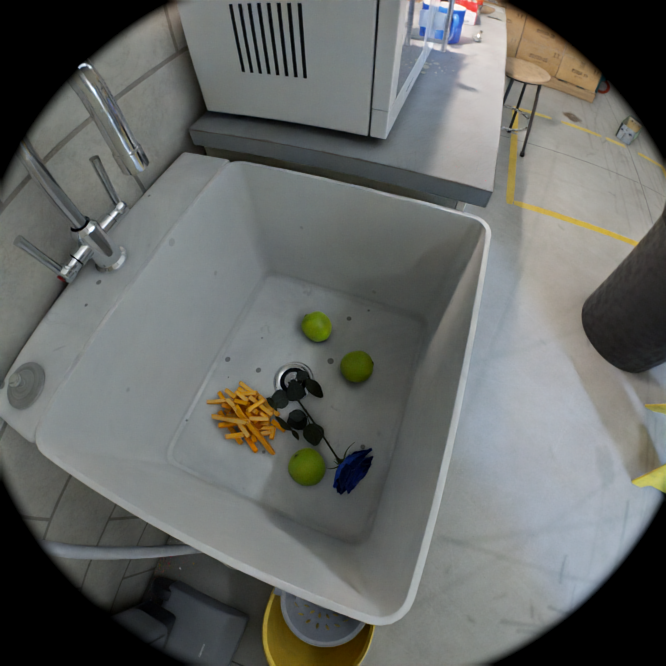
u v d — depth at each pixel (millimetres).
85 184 434
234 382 703
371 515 581
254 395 667
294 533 488
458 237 547
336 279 767
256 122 568
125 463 469
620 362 1242
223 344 739
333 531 570
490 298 1445
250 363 724
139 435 544
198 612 849
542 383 1257
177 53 492
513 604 906
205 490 534
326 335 711
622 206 1756
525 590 924
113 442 485
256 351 737
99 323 422
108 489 327
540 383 1257
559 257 1558
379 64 413
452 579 956
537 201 1748
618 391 1231
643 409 1190
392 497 501
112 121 212
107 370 445
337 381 702
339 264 717
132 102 455
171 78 506
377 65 415
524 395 1236
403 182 521
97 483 328
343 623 730
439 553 994
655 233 951
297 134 546
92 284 452
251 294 799
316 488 605
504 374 1278
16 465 425
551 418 1191
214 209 577
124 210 449
